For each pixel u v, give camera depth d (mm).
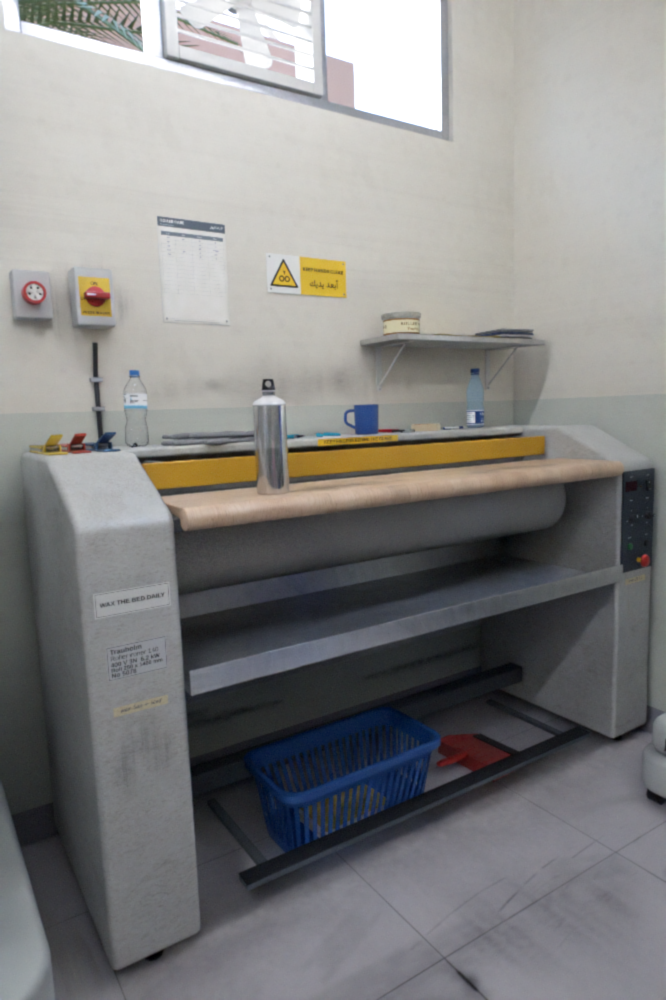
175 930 1445
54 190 1769
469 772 2182
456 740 2363
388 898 1630
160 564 1351
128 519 1316
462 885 1666
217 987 1392
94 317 1787
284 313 2169
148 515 1340
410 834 1873
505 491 2138
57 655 1562
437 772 2188
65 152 1775
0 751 1825
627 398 2345
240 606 2014
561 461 2183
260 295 2117
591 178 2377
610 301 2363
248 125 2044
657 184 2179
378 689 2529
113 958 1378
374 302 2356
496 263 2656
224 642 1700
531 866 1727
